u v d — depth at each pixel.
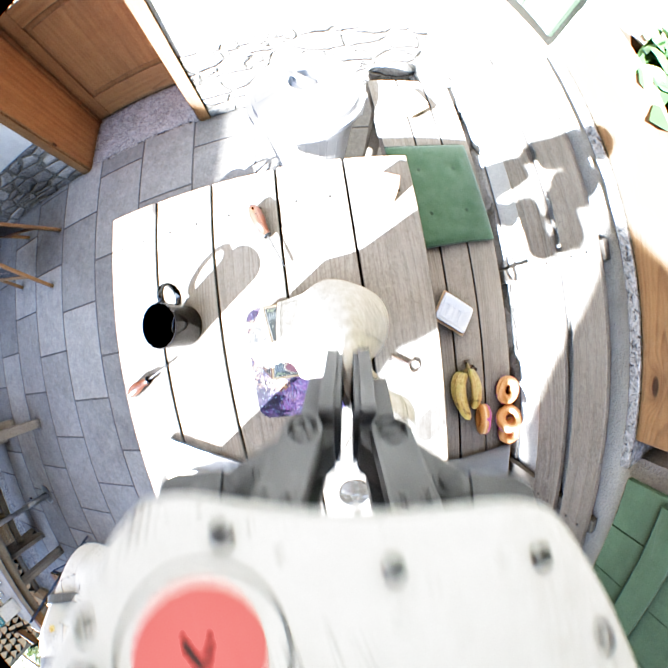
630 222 0.297
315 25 0.720
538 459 0.664
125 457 1.175
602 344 0.423
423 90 0.762
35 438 1.114
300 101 0.647
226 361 0.472
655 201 0.232
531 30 0.342
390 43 0.844
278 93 0.643
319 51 0.868
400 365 0.485
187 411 0.464
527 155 0.530
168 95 1.106
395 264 0.478
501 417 0.763
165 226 0.448
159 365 0.457
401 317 0.482
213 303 0.461
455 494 0.054
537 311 0.643
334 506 0.488
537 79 0.385
